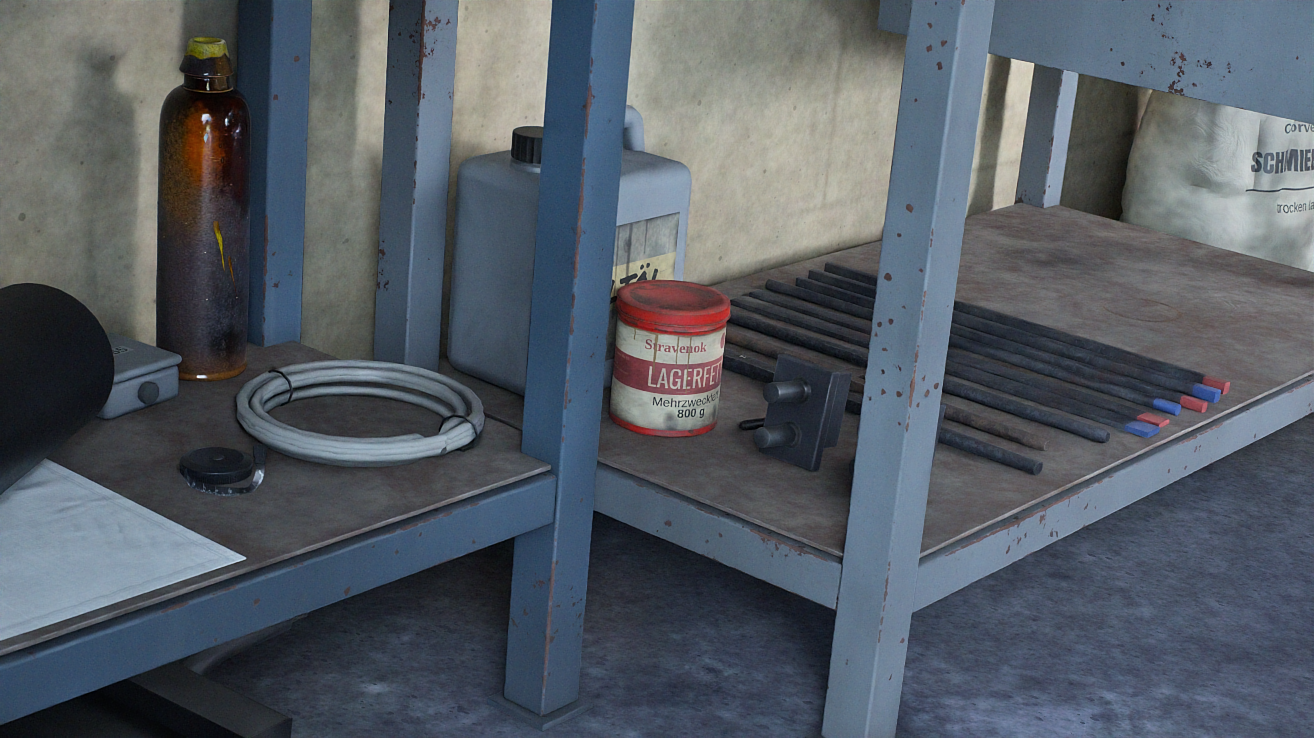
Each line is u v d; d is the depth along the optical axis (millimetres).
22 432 1482
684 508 1825
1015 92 2924
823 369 1882
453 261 2027
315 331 2046
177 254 1773
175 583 1443
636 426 1952
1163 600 2107
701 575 2070
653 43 2311
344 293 2061
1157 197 2947
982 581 2113
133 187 1836
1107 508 1980
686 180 2045
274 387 1749
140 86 1813
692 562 2097
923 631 1995
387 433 1734
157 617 1415
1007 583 2114
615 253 1991
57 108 1756
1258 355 2335
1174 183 2930
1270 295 2565
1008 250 2656
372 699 1783
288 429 1658
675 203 2040
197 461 1614
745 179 2506
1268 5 2128
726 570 2086
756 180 2523
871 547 1702
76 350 1577
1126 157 3227
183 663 1698
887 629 1720
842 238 2697
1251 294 2562
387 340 2023
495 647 1891
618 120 1632
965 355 2232
